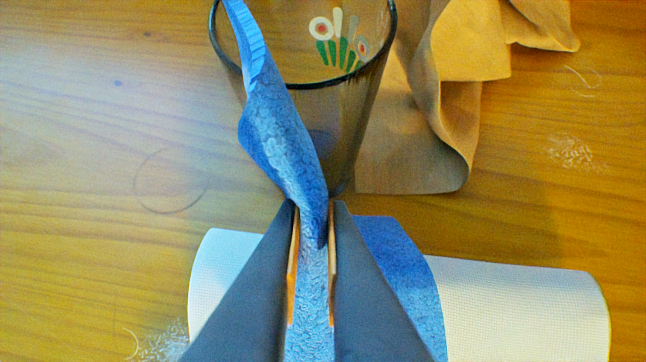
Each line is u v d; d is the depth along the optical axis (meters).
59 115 0.349
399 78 0.355
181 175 0.319
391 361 0.065
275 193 0.311
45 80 0.367
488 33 0.283
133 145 0.333
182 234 0.297
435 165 0.316
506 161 0.320
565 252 0.286
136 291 0.278
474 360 0.232
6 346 0.263
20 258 0.290
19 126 0.344
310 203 0.105
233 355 0.065
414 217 0.300
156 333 0.265
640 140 0.327
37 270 0.286
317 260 0.112
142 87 0.361
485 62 0.301
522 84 0.356
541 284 0.239
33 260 0.289
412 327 0.073
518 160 0.320
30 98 0.358
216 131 0.338
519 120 0.338
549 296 0.235
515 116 0.340
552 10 0.341
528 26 0.332
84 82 0.365
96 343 0.263
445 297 0.232
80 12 0.408
